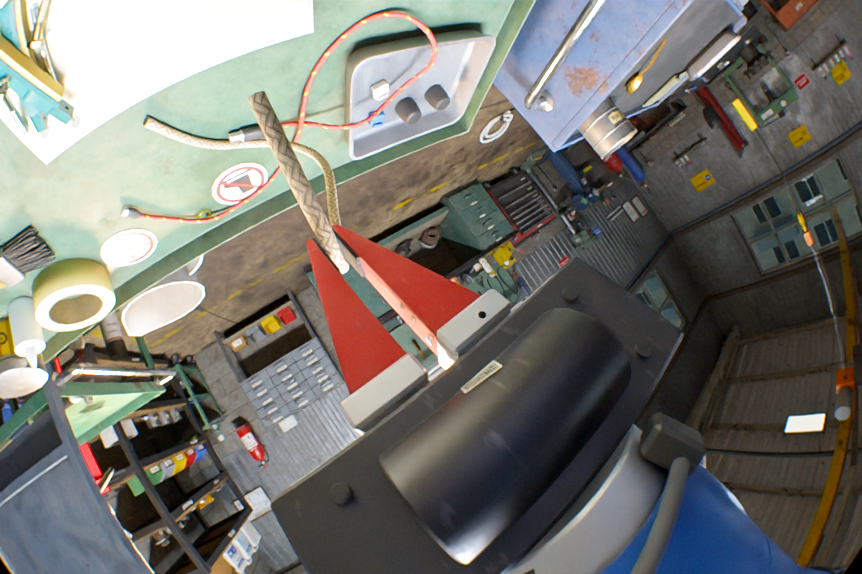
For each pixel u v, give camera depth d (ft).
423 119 1.493
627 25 1.080
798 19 4.784
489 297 0.393
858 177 5.800
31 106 0.296
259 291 9.000
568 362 0.241
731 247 14.436
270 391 9.171
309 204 0.457
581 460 0.229
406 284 0.435
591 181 17.432
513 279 13.564
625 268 15.987
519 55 1.688
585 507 0.182
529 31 1.528
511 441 0.205
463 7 0.970
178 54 0.544
